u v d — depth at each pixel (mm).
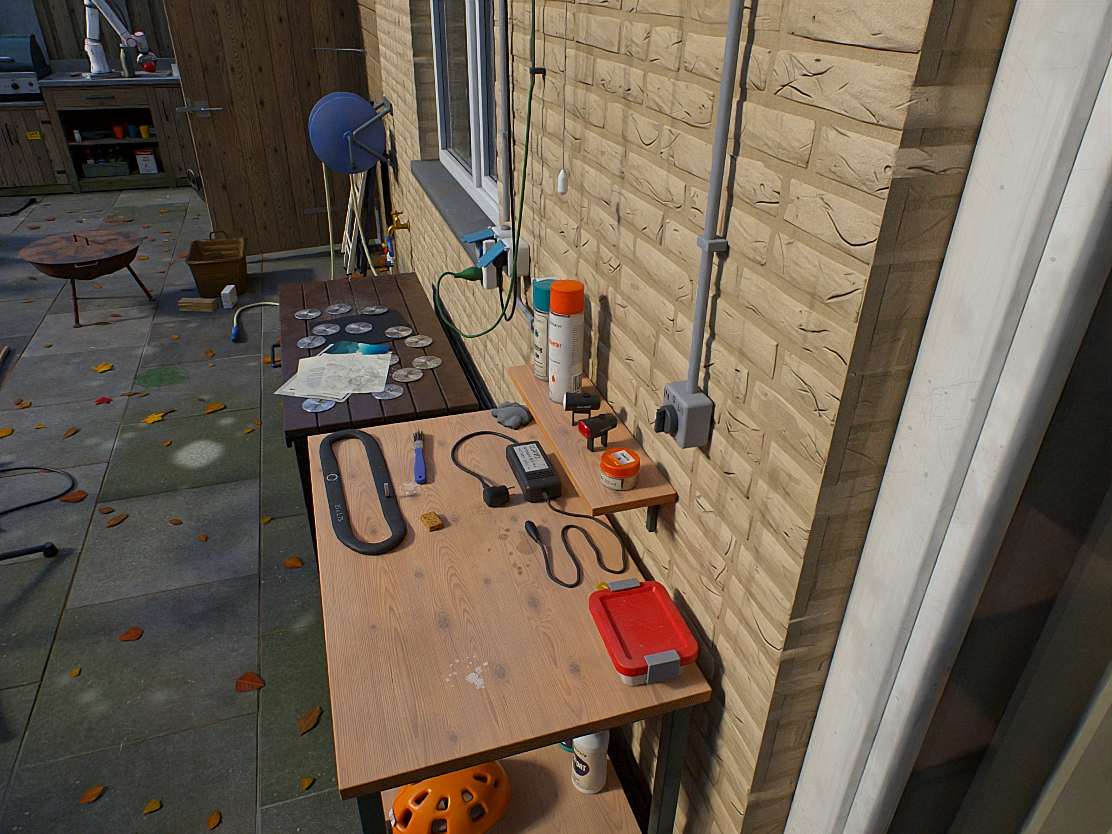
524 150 1828
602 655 1242
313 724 2123
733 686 1178
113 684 2235
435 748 1090
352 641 1259
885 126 705
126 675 2264
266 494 3038
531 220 1851
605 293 1447
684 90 1048
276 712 2161
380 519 1535
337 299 3223
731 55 885
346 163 4104
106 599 2531
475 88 2612
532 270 1914
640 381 1353
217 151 4960
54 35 6775
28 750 2046
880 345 807
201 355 4090
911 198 727
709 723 1285
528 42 1667
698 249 1077
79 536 2802
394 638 1266
